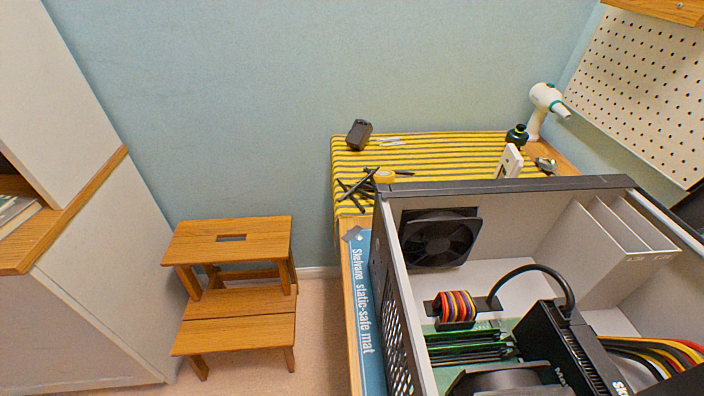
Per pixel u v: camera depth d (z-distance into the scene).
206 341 1.010
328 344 1.254
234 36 0.755
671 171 0.607
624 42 0.690
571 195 0.463
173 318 1.140
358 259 0.581
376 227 0.449
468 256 0.547
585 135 0.833
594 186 0.449
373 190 0.737
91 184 0.766
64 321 0.737
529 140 0.929
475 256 0.549
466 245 0.497
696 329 0.390
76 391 1.105
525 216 0.486
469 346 0.404
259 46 0.775
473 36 0.808
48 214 0.677
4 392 0.987
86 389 1.035
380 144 0.889
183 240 1.012
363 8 0.740
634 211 0.448
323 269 1.448
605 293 0.453
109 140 0.845
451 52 0.831
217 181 1.049
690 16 0.511
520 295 0.507
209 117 0.890
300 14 0.736
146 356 0.967
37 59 0.642
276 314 1.087
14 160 0.595
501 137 0.946
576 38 0.838
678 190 0.617
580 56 0.838
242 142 0.956
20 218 0.648
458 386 0.311
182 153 0.962
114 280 0.840
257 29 0.749
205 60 0.785
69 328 0.761
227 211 1.147
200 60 0.784
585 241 0.445
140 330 0.943
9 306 0.688
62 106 0.698
